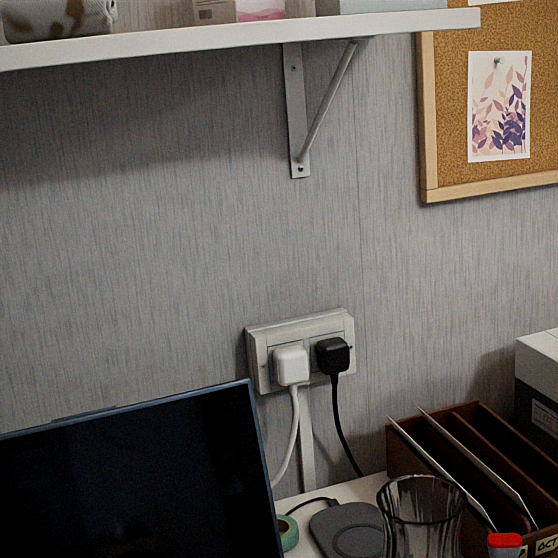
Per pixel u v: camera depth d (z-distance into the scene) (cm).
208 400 72.8
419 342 98.1
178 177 81.8
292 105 83.6
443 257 95.9
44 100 75.0
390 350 96.9
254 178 84.8
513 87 91.4
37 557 67.4
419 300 96.4
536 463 86.5
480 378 103.1
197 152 81.8
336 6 65.7
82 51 55.4
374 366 96.7
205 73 79.8
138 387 86.6
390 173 90.3
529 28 90.3
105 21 59.1
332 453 98.1
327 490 94.0
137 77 77.6
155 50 57.2
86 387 84.5
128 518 70.2
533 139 94.7
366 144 88.3
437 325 98.4
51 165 77.0
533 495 80.5
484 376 103.3
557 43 92.2
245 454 74.0
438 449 90.7
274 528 74.8
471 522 76.9
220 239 85.3
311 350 88.8
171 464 71.6
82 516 68.8
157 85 78.5
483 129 91.3
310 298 91.1
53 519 67.9
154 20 76.6
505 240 98.5
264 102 82.8
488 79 89.9
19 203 76.8
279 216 87.0
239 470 73.7
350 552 80.8
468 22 65.4
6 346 80.2
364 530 84.2
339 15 61.5
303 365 85.9
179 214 82.9
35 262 79.0
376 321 95.0
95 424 69.3
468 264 97.5
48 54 54.7
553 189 99.1
